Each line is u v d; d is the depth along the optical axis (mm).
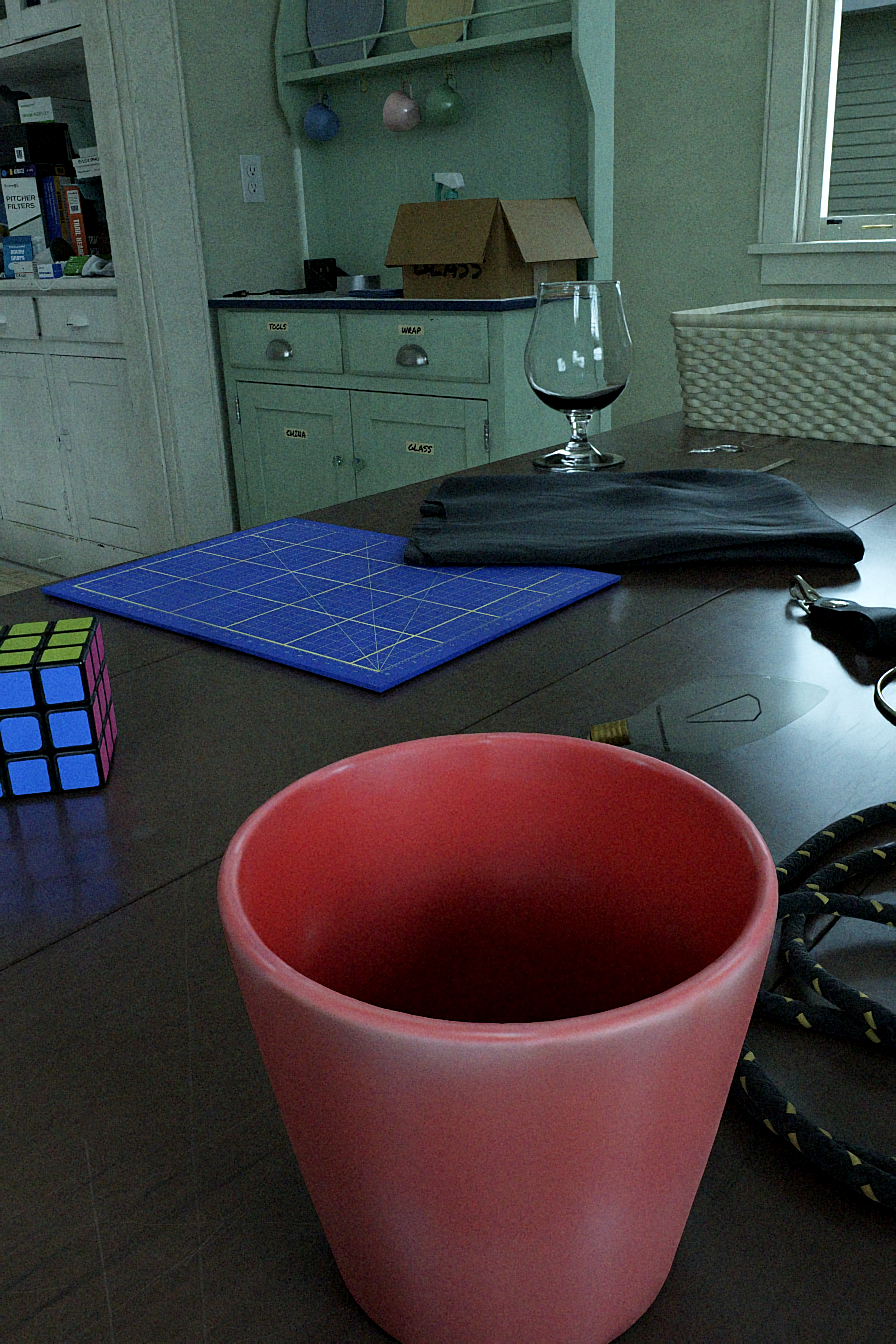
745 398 1156
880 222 3286
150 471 2939
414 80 2670
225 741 497
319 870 247
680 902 242
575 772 259
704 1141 202
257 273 2930
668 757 465
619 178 3749
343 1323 227
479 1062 167
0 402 3436
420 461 2517
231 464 2999
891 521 808
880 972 327
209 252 2806
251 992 191
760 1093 267
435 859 266
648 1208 197
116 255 2757
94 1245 248
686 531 726
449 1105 172
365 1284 216
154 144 2606
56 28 2684
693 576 701
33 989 335
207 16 2660
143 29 2524
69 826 430
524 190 2563
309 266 2913
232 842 220
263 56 2802
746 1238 243
